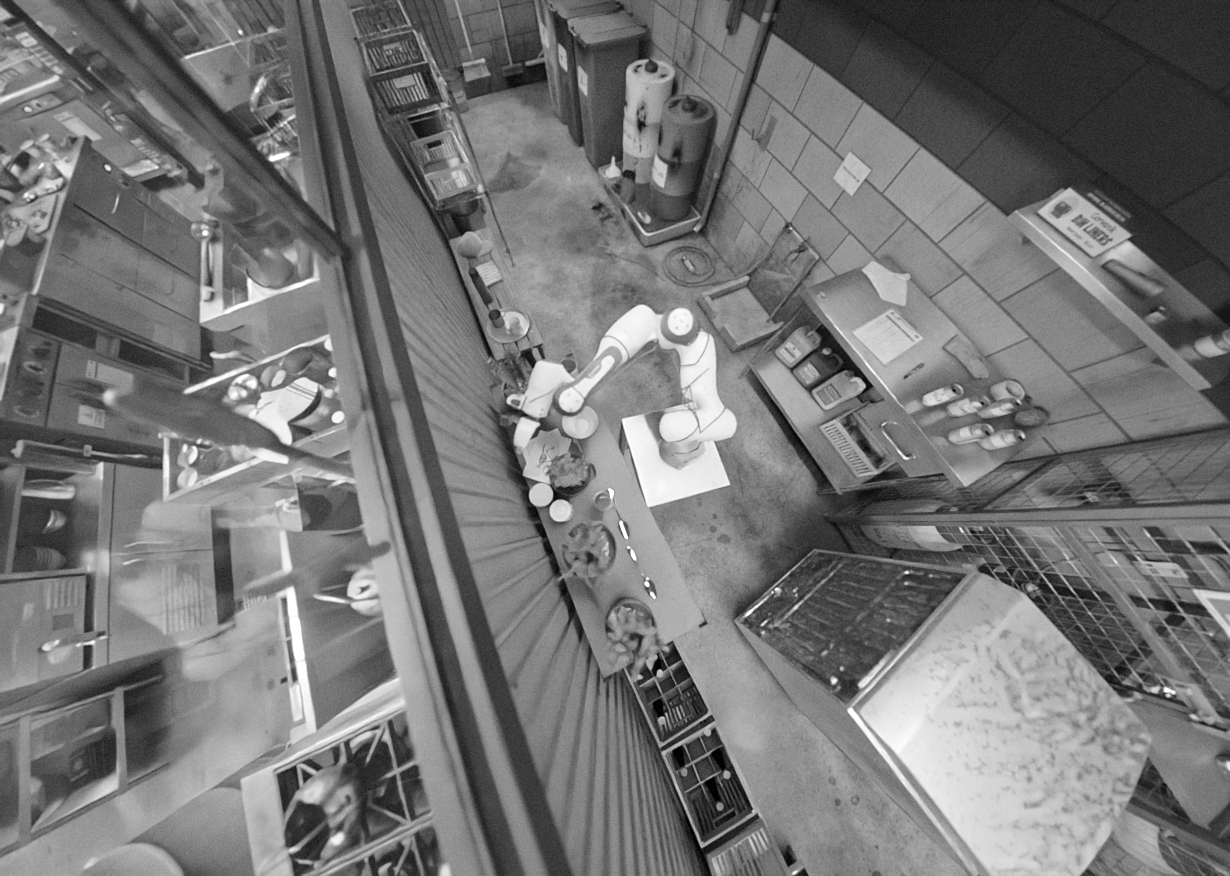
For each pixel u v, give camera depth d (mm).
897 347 1260
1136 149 762
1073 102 820
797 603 1431
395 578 436
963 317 1276
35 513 1208
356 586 795
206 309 1378
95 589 1187
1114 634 1197
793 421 1830
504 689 447
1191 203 721
